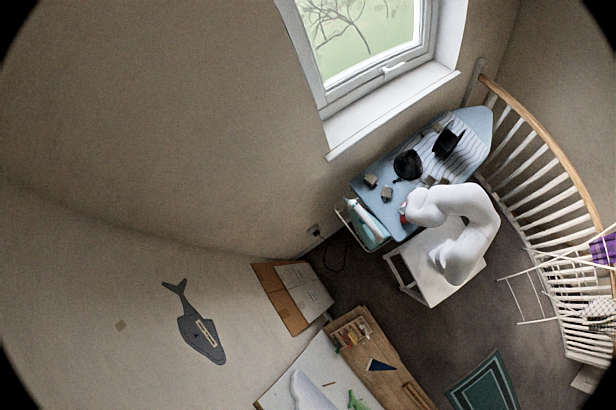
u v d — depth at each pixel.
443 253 0.657
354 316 1.121
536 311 0.821
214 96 0.339
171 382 0.237
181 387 0.247
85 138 0.192
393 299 1.415
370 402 0.766
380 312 1.409
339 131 0.761
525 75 0.753
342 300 1.532
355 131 0.740
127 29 0.123
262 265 1.115
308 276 1.508
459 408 0.755
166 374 0.245
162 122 0.306
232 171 0.544
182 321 0.410
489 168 2.017
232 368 0.425
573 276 0.764
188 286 0.531
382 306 1.422
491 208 0.317
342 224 1.672
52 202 0.175
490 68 0.909
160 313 0.363
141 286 0.361
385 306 1.415
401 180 0.846
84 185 0.244
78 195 0.241
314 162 0.746
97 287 0.230
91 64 0.116
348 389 0.750
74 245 0.214
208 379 0.328
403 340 1.263
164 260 0.503
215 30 0.228
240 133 0.458
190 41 0.218
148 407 0.138
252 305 0.779
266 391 0.414
